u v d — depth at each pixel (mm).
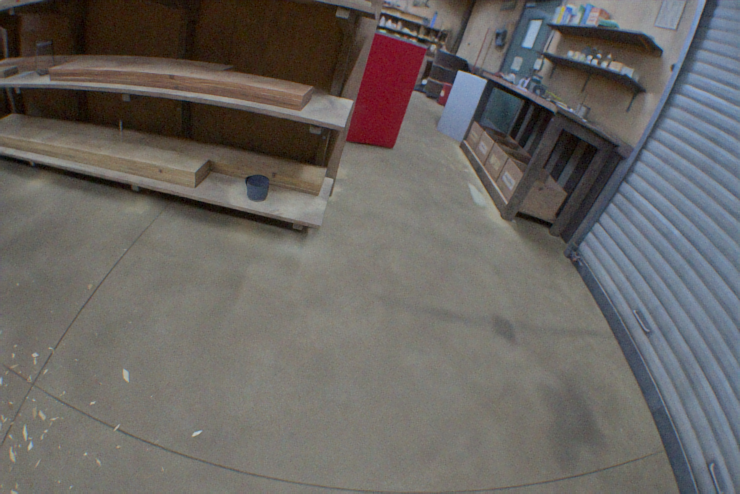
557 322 1367
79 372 619
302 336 978
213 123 1427
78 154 1047
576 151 2136
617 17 1605
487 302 1351
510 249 1791
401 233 1595
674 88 1149
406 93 2244
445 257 1536
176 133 1366
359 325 1076
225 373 800
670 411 898
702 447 658
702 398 757
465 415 886
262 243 1263
